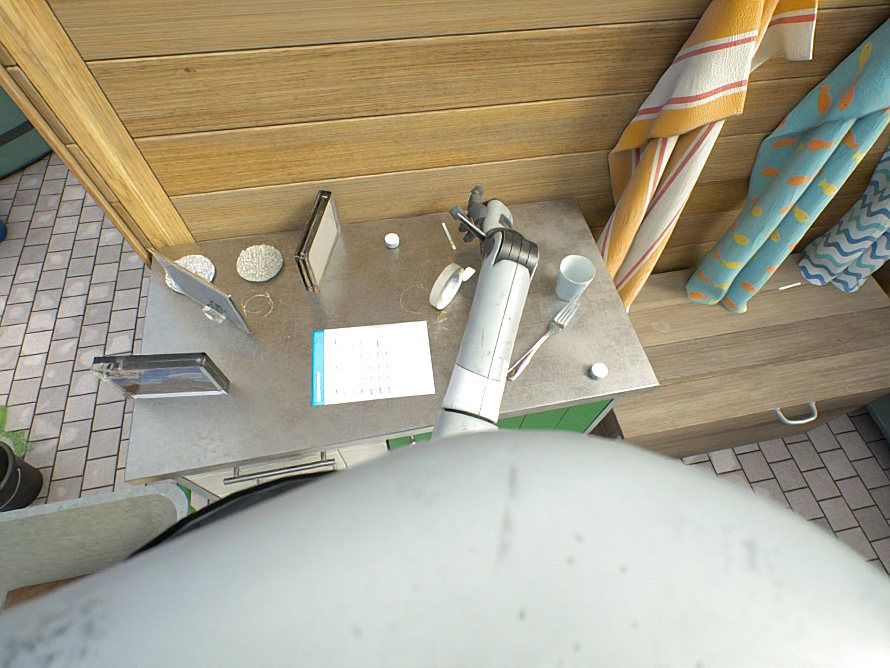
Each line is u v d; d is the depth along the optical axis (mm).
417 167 935
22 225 2100
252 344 871
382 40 722
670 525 59
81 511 994
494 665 51
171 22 644
